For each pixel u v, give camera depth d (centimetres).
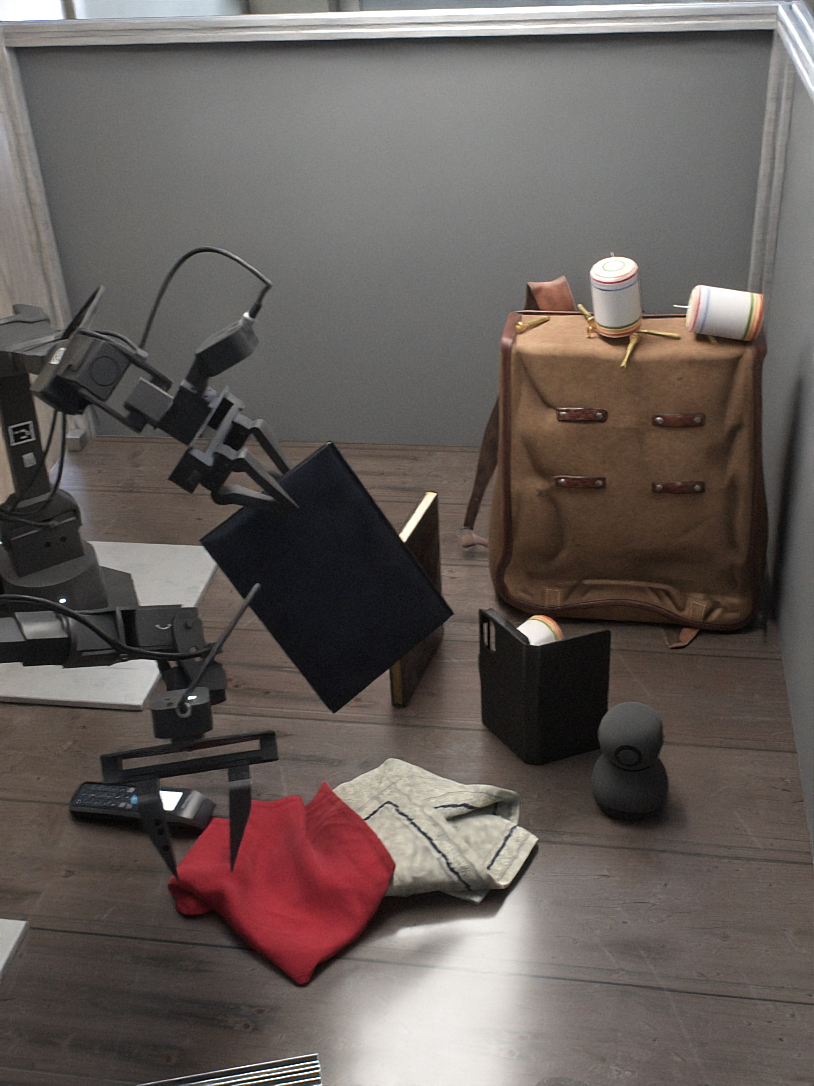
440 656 154.6
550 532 152.0
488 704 140.3
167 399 110.7
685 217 177.0
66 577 157.2
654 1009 109.4
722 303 137.4
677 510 147.6
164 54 176.1
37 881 125.8
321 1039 108.4
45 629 102.4
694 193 175.0
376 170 180.3
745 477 144.6
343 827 124.3
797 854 124.0
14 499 153.2
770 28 159.3
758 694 145.4
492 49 168.8
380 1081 104.7
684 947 114.9
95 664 108.6
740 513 146.9
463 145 176.4
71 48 177.7
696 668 150.1
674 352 140.0
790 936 115.4
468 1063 105.7
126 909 122.1
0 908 123.0
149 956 117.1
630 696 146.2
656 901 119.7
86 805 132.2
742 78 165.8
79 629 103.7
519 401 146.0
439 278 187.7
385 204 182.8
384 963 115.0
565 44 167.0
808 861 123.1
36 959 117.4
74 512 159.5
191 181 185.6
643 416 143.3
